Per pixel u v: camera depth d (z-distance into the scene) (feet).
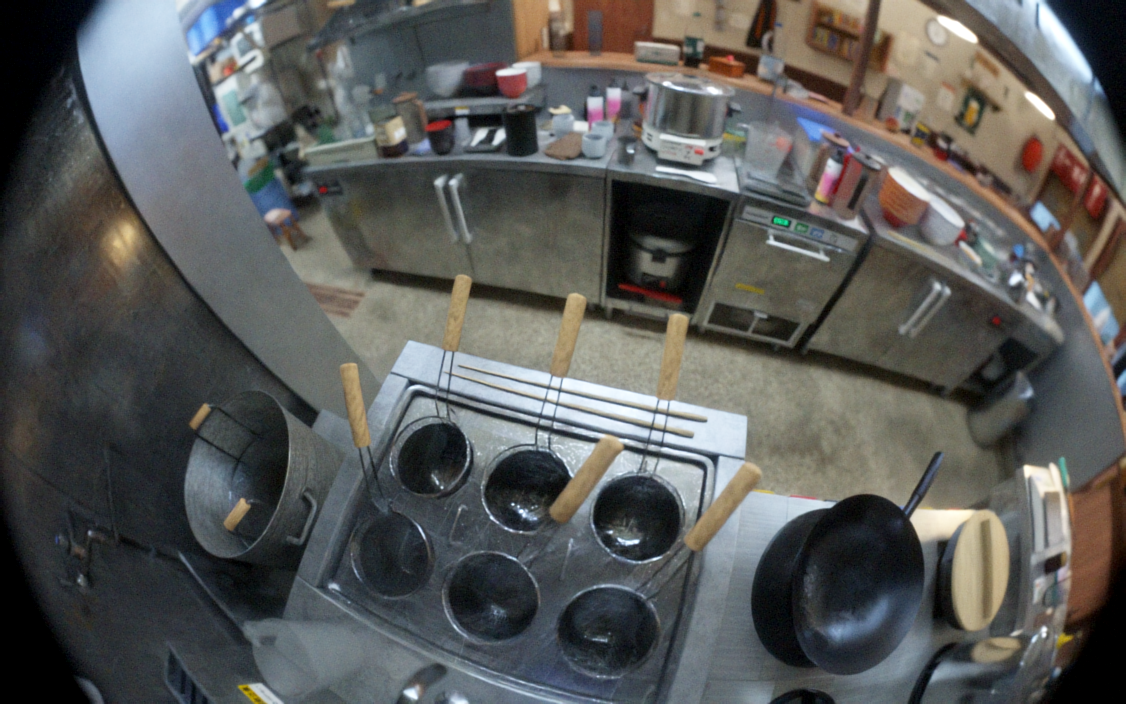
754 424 4.581
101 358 0.972
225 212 1.817
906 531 1.398
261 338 2.496
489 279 5.538
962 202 2.956
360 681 1.074
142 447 1.356
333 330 3.437
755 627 1.548
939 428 4.175
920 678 0.937
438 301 6.056
